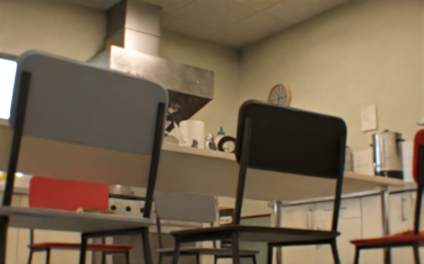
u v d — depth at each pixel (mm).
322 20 5839
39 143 2026
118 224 1583
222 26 6210
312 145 1948
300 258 4805
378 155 4593
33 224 1629
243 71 6689
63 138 1488
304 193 3128
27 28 5373
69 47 5584
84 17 5729
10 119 1408
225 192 3123
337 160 2004
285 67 6159
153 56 5133
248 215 6275
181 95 5856
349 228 4463
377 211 4289
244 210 6336
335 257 1963
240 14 5921
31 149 2125
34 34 5402
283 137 1885
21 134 1407
